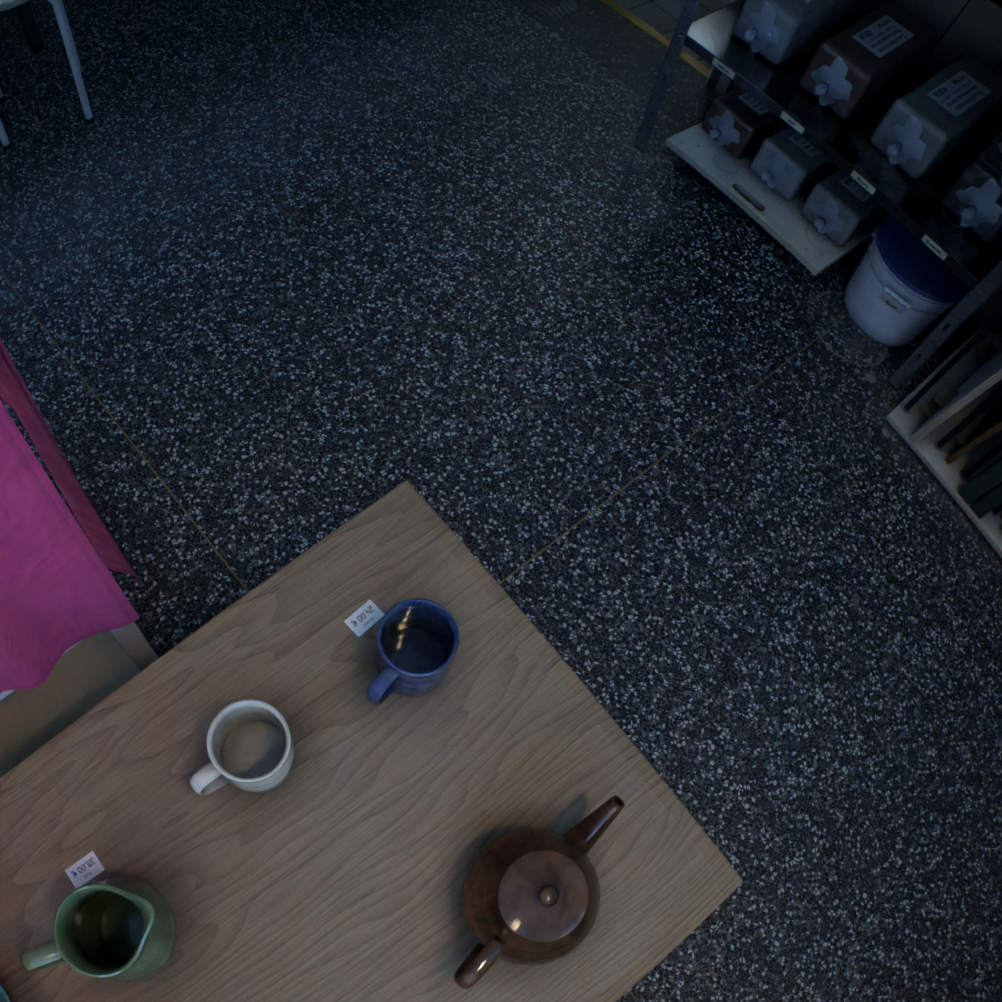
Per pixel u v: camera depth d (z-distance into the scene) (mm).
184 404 1914
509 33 2329
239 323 1976
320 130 2168
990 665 1796
